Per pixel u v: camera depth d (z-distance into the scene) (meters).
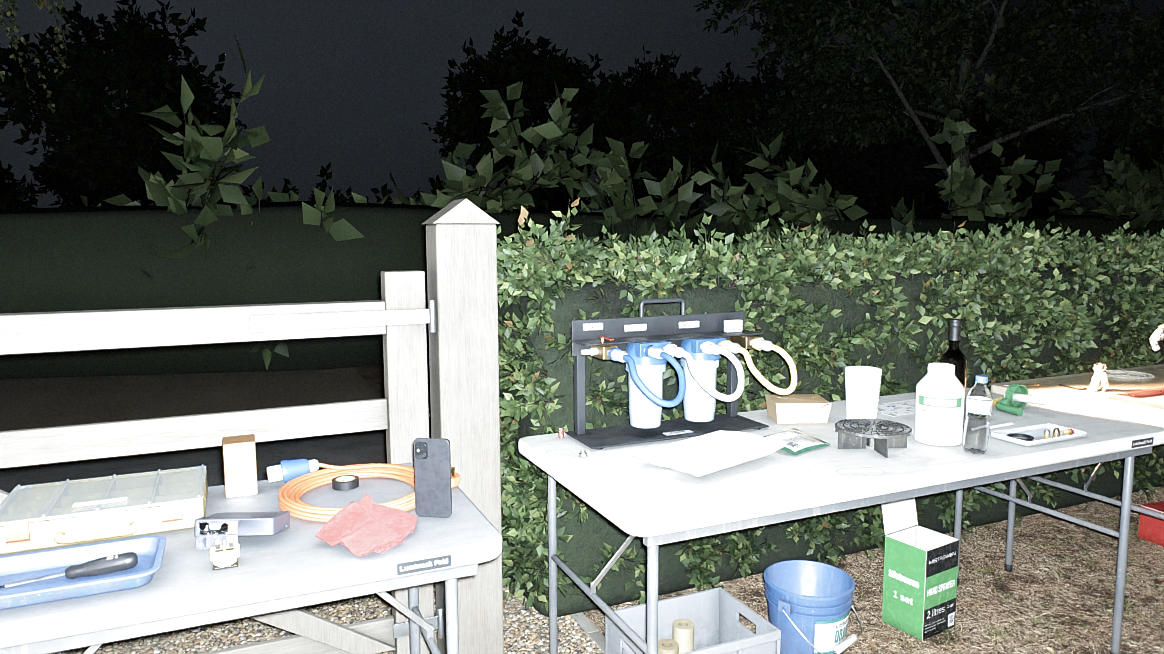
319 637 2.146
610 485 1.809
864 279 2.808
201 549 1.446
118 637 1.264
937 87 17.653
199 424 1.988
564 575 2.565
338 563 1.382
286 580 1.329
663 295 2.615
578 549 2.651
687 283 2.736
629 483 1.823
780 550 2.845
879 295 2.979
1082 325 3.387
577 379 2.207
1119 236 3.619
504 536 2.679
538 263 2.443
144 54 39.910
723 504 1.677
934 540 2.678
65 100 36.130
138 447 1.937
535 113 47.712
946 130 10.405
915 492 1.937
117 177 40.989
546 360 2.548
